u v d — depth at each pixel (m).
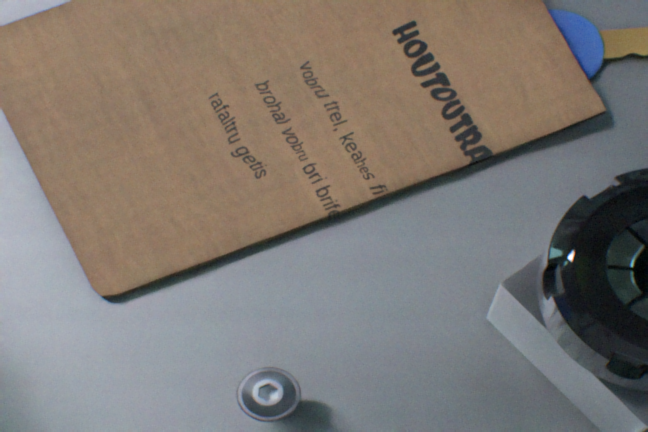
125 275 0.396
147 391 0.390
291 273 0.399
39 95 0.411
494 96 0.407
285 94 0.409
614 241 0.335
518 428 0.387
